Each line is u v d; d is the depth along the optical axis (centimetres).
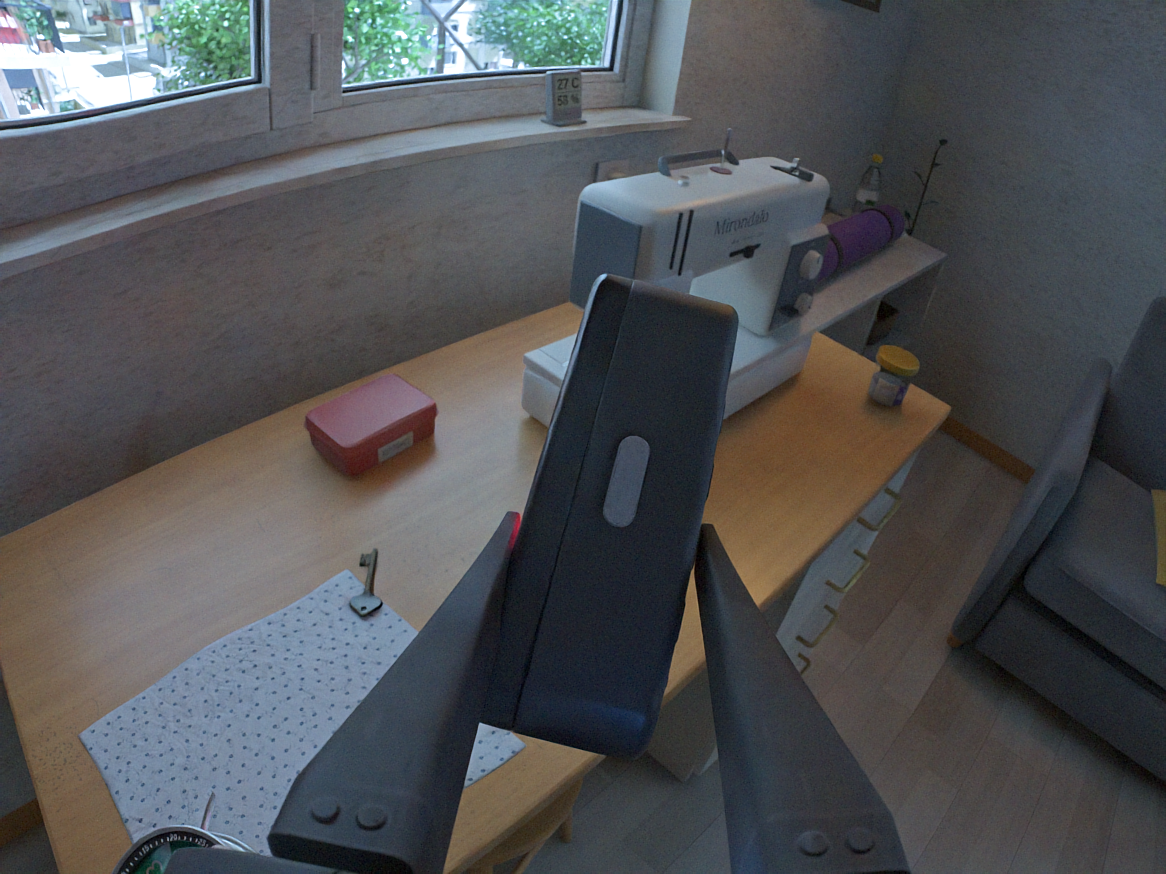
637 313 19.9
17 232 62.2
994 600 138.8
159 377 81.3
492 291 120.2
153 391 81.6
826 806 9.6
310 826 8.7
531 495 17.8
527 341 99.7
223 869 7.4
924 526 192.5
